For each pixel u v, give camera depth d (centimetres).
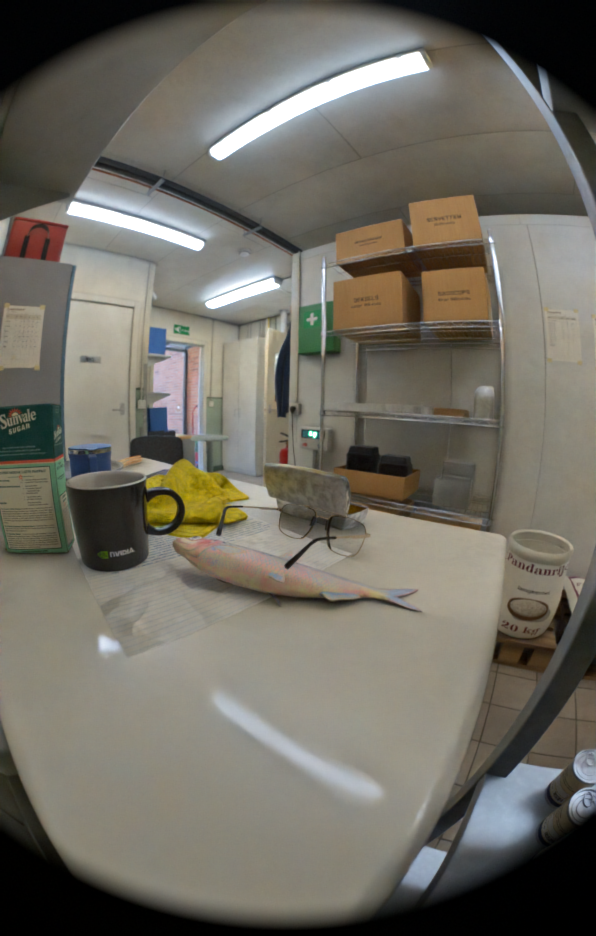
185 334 449.3
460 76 47.5
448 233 114.2
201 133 103.3
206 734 12.1
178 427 683.1
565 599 115.4
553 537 107.9
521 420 141.4
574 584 107.2
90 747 9.4
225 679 16.5
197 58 50.7
